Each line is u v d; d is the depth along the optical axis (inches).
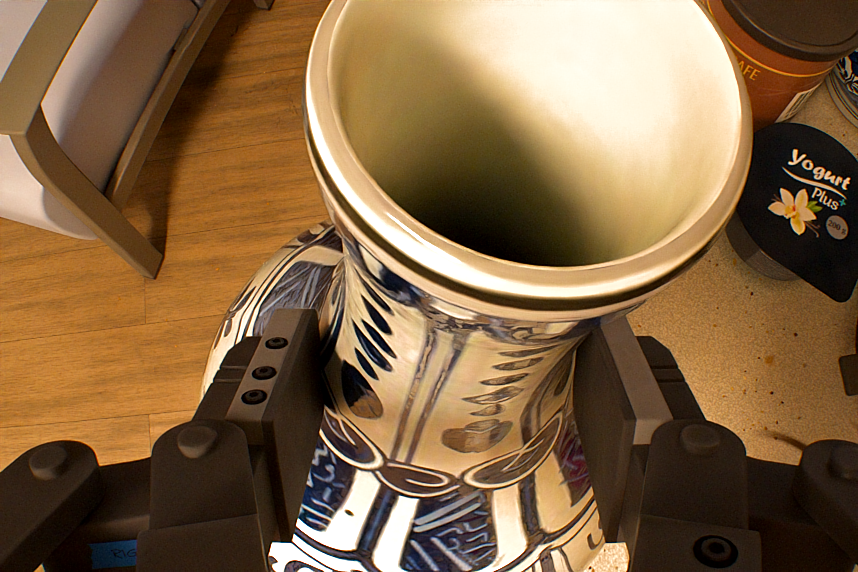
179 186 58.89
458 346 2.80
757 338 18.44
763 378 18.14
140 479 3.53
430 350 3.05
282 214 58.16
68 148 41.90
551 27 2.81
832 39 14.78
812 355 18.31
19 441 52.84
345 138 2.05
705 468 3.27
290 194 58.64
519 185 4.02
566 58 2.93
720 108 2.27
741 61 16.12
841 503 2.97
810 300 18.74
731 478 3.19
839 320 18.58
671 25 2.42
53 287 56.43
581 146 3.30
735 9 14.93
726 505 3.02
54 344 55.09
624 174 3.05
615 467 3.91
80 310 55.89
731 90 2.21
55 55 34.03
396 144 3.27
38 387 54.09
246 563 2.51
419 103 3.13
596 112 3.06
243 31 63.24
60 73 42.53
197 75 61.95
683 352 18.34
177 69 50.71
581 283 1.98
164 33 49.24
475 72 3.09
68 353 54.89
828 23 14.91
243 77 61.83
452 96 3.22
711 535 2.58
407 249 2.01
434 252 1.98
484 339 2.49
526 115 3.37
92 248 57.38
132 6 45.01
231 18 63.69
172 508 3.05
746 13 14.83
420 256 2.00
